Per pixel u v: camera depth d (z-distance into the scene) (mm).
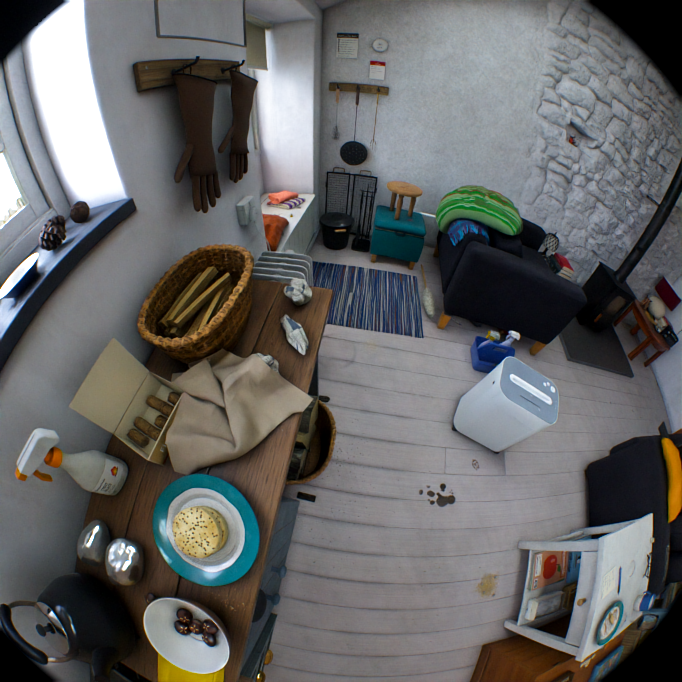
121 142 271
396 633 619
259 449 415
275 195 1622
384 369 1433
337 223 1872
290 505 672
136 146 310
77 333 313
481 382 1087
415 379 1398
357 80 1131
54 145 211
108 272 362
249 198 814
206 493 350
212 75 369
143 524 307
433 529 929
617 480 665
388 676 455
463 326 1642
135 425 394
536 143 1090
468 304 1356
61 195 316
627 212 998
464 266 1199
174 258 559
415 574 803
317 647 583
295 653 555
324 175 1845
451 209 1246
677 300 907
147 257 462
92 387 310
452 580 762
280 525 537
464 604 671
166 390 466
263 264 1017
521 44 497
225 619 229
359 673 479
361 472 1105
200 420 414
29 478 184
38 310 215
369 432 1222
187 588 253
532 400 824
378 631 633
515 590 656
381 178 1773
